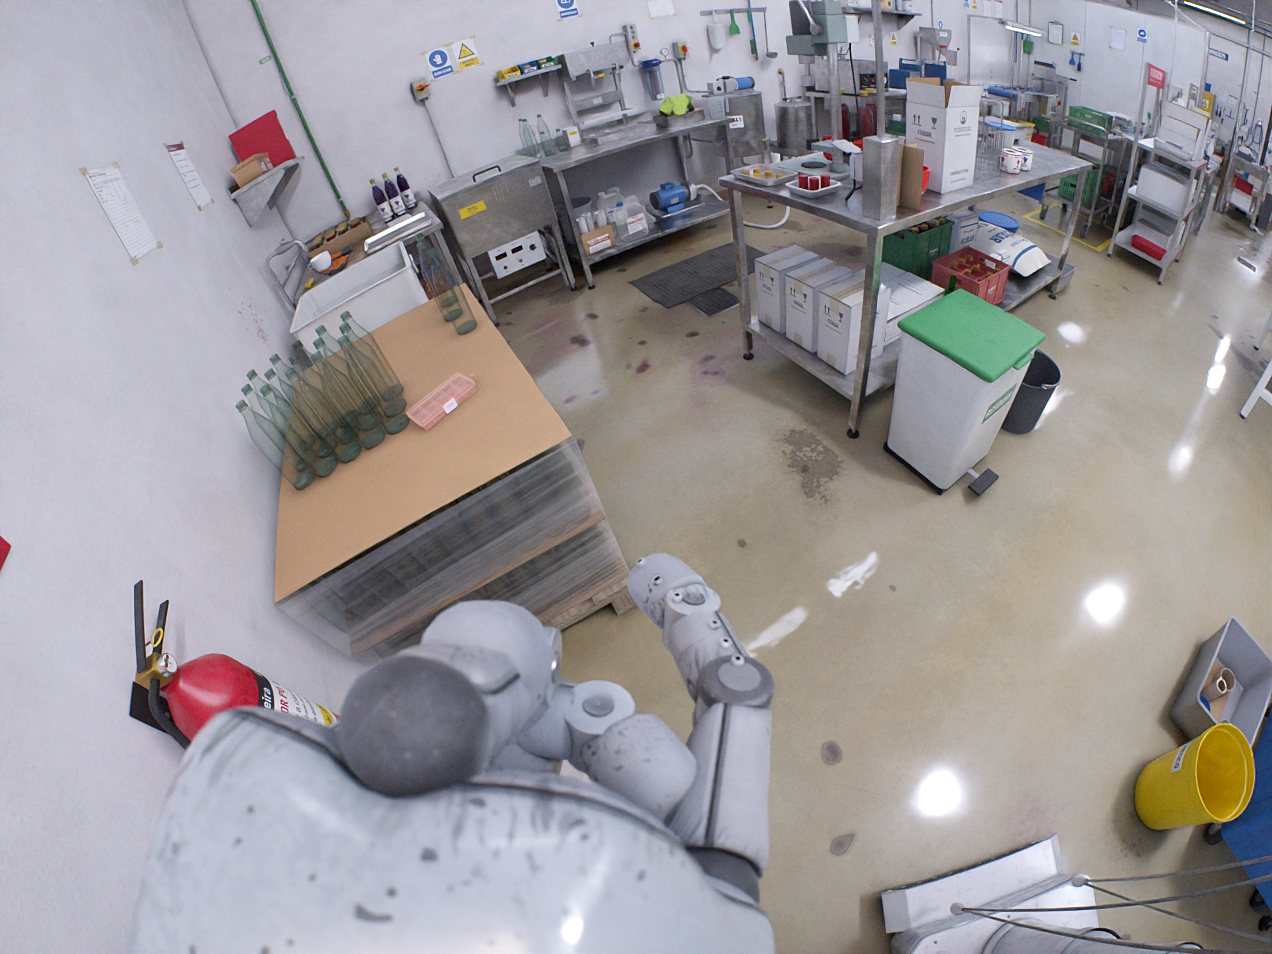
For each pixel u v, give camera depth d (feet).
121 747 1.237
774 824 3.425
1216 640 2.598
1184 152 4.704
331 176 7.908
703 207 10.771
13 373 1.223
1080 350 6.132
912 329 4.258
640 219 9.856
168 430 2.642
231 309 4.405
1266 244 7.579
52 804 0.736
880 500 5.306
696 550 5.433
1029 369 5.388
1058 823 2.610
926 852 2.901
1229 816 1.373
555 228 9.257
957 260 6.462
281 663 2.878
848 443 5.963
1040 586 4.087
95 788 0.981
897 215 3.963
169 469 2.518
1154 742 2.617
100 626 1.448
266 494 3.829
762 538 5.347
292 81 6.245
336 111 7.109
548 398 7.869
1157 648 3.150
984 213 8.101
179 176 3.653
